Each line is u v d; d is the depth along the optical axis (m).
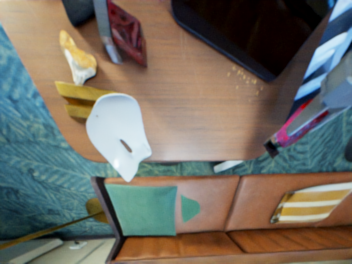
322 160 0.897
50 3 0.185
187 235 0.789
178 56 0.226
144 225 0.668
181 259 0.611
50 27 0.199
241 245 0.708
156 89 0.252
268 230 0.834
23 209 1.015
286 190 0.681
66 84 0.224
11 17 0.191
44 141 0.718
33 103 0.612
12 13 0.189
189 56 0.227
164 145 0.320
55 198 0.966
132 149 0.307
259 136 0.320
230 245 0.686
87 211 1.051
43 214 1.060
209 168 0.884
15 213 1.036
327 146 0.835
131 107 0.235
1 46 0.499
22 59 0.217
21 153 0.751
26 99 0.602
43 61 0.220
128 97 0.216
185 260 0.620
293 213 0.741
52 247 0.964
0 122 0.652
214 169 0.832
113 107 0.233
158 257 0.622
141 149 0.314
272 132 0.316
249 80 0.252
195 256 0.616
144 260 0.597
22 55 0.215
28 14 0.190
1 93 0.584
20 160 0.776
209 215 0.768
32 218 1.081
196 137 0.312
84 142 0.305
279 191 0.682
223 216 0.785
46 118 0.652
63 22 0.196
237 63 0.236
